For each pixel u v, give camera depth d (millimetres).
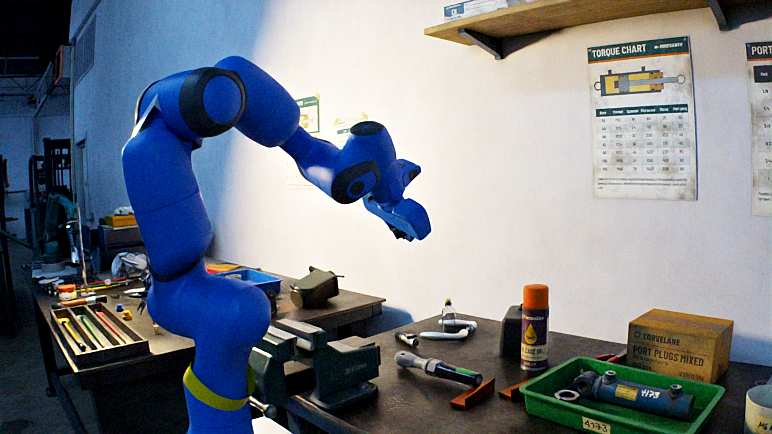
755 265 1081
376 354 1135
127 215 2725
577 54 1372
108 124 5061
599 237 1392
